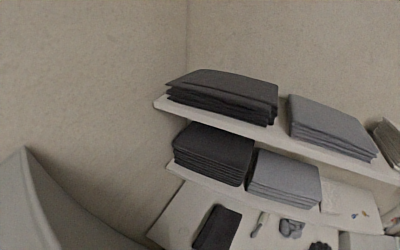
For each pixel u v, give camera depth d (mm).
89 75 283
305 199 432
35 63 153
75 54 230
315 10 306
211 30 537
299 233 671
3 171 95
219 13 481
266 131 353
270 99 369
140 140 542
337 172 538
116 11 274
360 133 272
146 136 571
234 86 429
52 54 181
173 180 943
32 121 175
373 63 262
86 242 125
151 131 593
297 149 314
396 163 177
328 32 321
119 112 413
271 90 430
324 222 390
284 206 496
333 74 383
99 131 358
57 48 186
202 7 494
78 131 294
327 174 578
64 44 197
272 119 369
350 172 492
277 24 407
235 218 775
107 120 377
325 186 526
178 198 984
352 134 267
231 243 648
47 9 129
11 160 117
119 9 278
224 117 401
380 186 389
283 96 539
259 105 344
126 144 476
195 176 645
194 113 417
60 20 165
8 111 122
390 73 226
